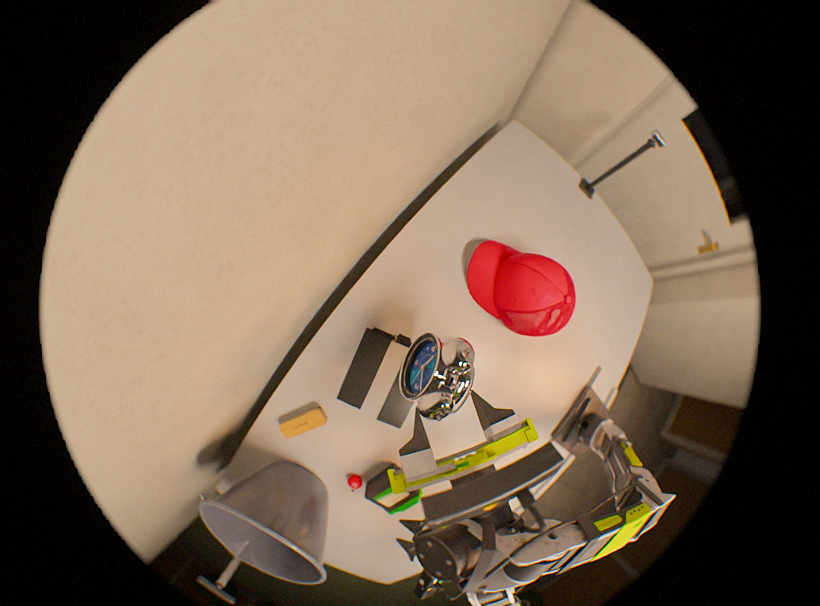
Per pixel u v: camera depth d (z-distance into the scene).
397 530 0.454
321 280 0.443
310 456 0.463
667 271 0.591
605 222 0.491
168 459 0.193
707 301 0.267
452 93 0.254
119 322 0.074
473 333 0.476
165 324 0.134
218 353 0.253
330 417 0.468
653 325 0.746
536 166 0.495
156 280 0.104
